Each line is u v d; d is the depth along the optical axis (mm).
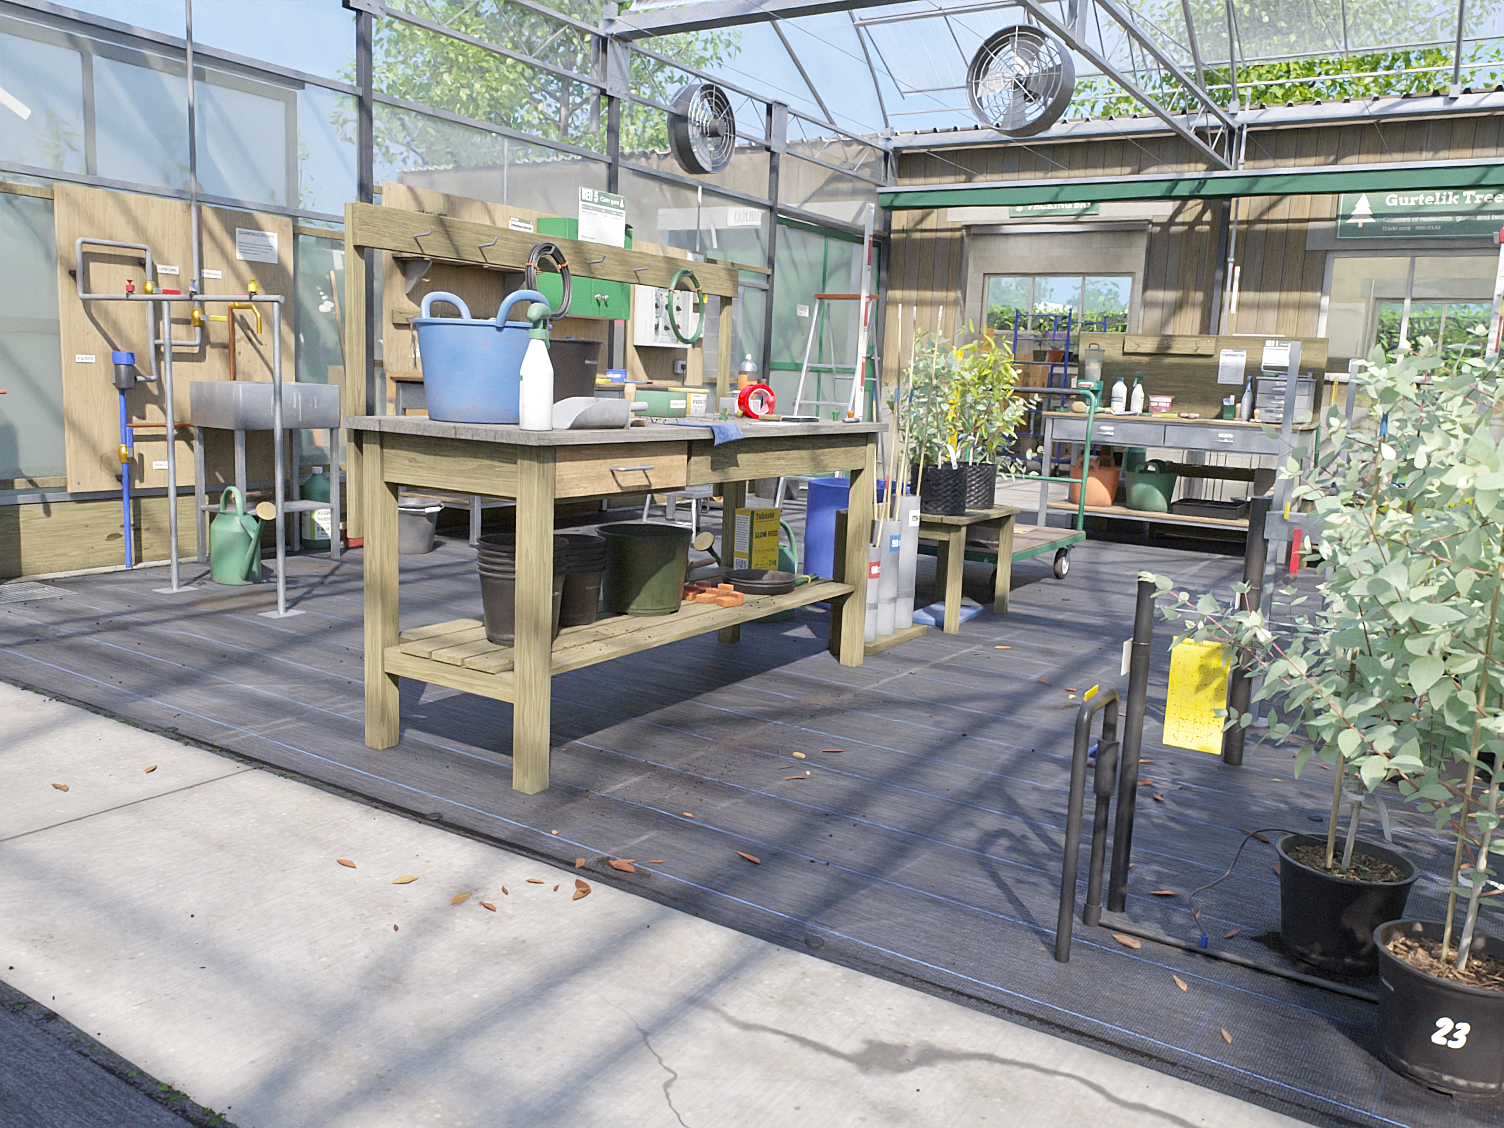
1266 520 3037
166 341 4633
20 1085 1570
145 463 5297
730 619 3356
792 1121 1568
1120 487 8059
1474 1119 1637
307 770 2798
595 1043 1728
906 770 2984
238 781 2711
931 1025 1816
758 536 4032
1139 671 2158
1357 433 1991
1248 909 2272
